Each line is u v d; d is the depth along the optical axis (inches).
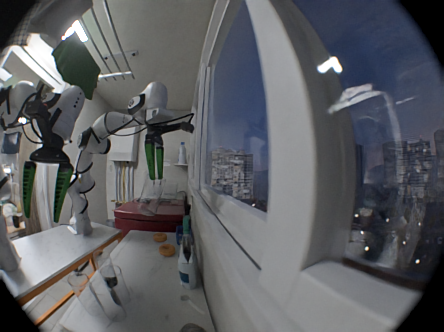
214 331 7.74
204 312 10.37
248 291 3.96
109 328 4.17
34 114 3.44
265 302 3.20
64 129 7.59
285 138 3.89
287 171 3.77
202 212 16.51
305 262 2.66
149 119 17.14
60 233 17.21
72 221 21.42
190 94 76.44
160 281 16.07
